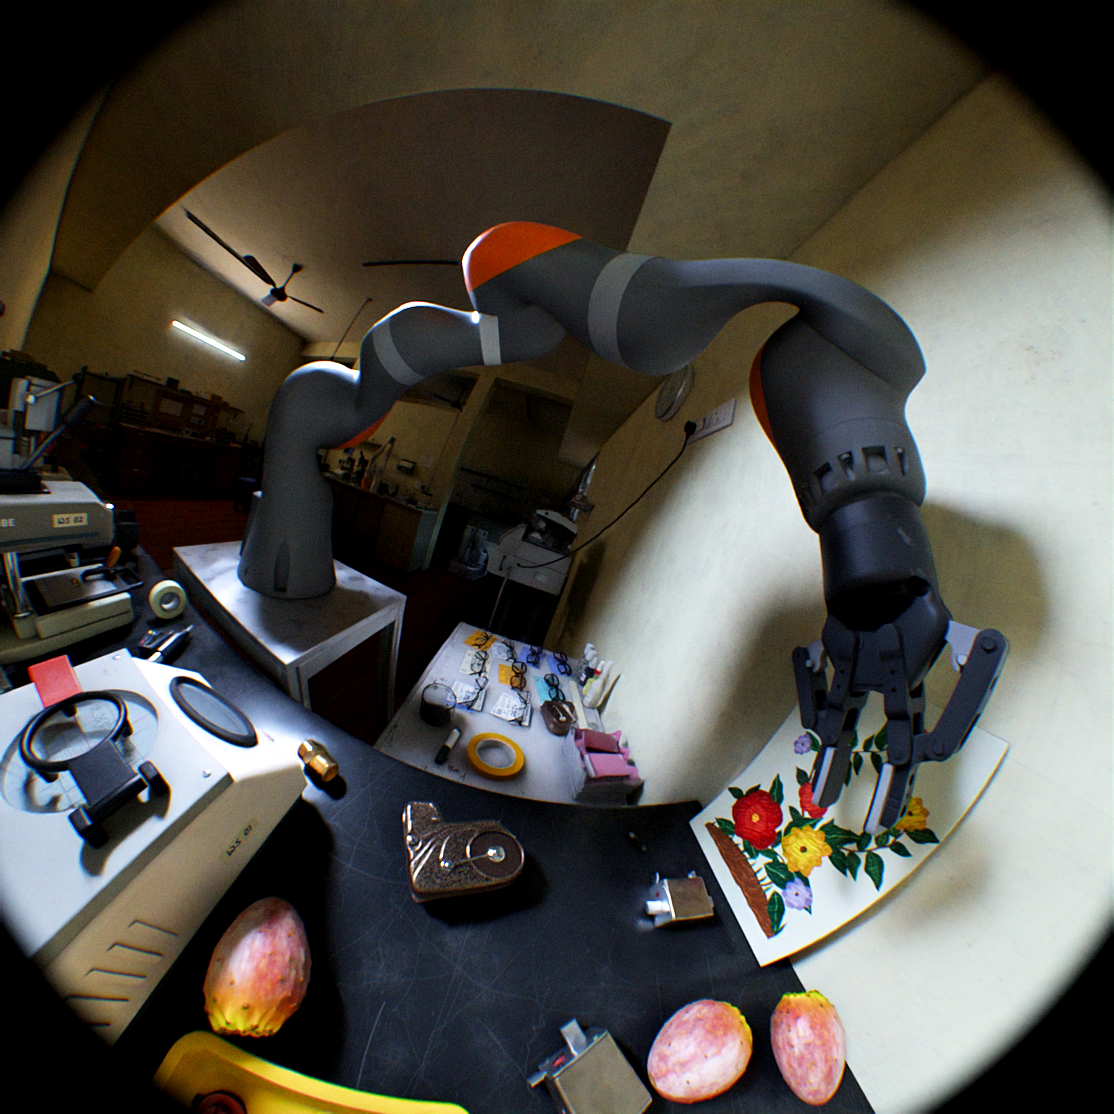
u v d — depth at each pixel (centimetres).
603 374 138.1
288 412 23.8
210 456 153.4
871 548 7.2
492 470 565.4
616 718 62.9
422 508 289.2
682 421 84.6
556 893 11.5
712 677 38.2
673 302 12.8
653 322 15.0
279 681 20.7
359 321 201.7
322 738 17.4
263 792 6.0
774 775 16.8
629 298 14.4
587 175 44.8
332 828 9.7
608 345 19.9
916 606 5.1
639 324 15.7
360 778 16.1
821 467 10.2
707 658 41.5
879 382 6.2
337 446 37.6
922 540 5.2
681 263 11.1
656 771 38.6
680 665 48.4
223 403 145.7
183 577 17.7
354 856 8.6
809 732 16.3
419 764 33.0
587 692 73.0
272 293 81.7
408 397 517.5
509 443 559.5
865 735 10.5
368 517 311.0
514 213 74.3
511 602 154.2
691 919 7.8
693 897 9.8
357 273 116.9
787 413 12.4
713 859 14.9
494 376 294.5
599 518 174.1
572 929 8.2
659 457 99.4
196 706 5.8
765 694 26.2
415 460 306.8
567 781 41.3
